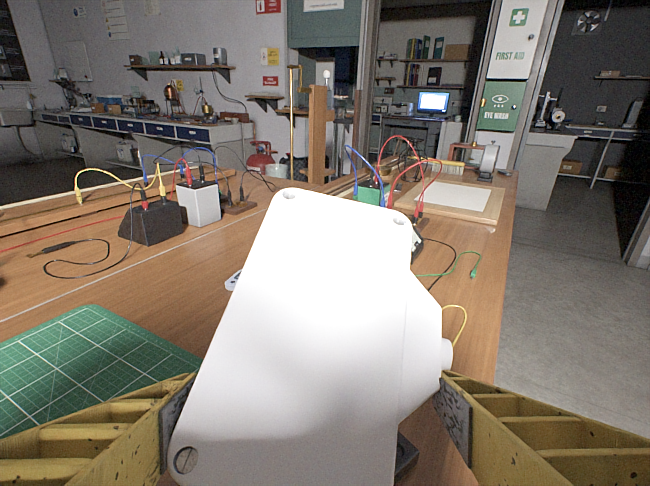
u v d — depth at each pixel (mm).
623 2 4351
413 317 128
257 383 106
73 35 4699
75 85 4596
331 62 3869
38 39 4897
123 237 780
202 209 856
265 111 3606
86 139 4530
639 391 1449
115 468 71
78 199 910
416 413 385
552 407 90
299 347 113
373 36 2881
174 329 503
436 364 118
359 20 2835
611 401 1396
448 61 5464
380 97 6191
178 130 3448
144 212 724
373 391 108
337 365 111
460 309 574
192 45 3783
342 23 2914
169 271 659
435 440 355
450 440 356
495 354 477
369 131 3250
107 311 533
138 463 80
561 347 1689
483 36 5175
